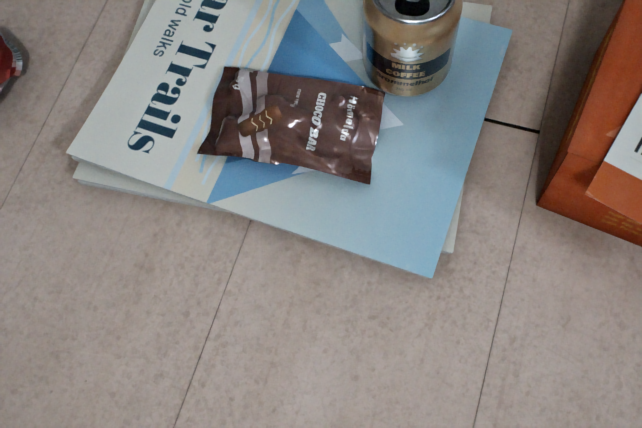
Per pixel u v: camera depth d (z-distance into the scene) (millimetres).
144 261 495
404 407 447
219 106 516
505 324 463
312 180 497
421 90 500
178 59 543
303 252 491
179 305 482
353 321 470
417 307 471
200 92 531
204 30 552
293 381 458
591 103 426
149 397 459
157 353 470
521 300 469
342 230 482
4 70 534
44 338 479
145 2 574
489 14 549
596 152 413
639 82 429
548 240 483
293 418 449
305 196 493
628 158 408
